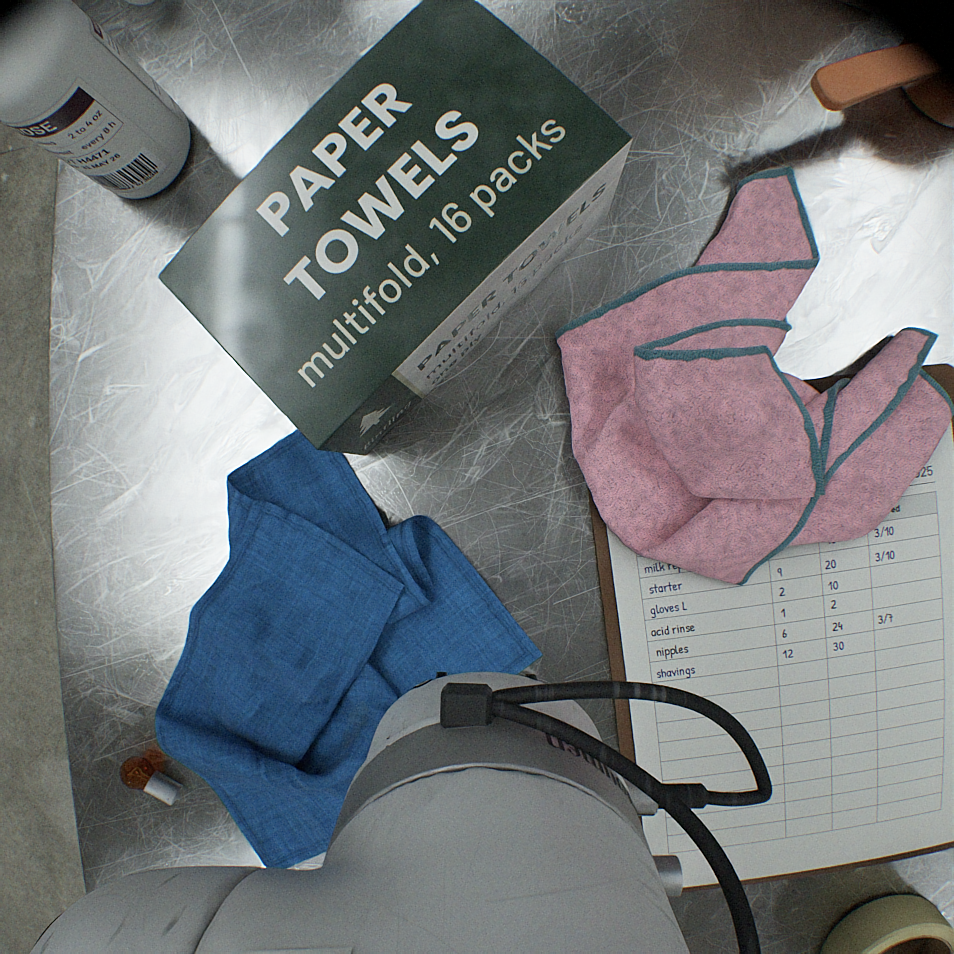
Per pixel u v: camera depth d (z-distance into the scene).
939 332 0.316
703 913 0.371
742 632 0.345
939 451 0.319
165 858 0.417
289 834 0.400
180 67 0.355
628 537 0.337
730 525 0.316
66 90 0.255
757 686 0.347
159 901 0.090
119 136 0.302
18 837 1.520
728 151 0.321
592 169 0.249
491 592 0.363
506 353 0.349
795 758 0.349
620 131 0.246
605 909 0.086
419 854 0.099
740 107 0.317
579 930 0.081
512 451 0.355
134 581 0.396
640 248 0.334
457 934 0.081
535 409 0.351
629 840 0.112
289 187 0.266
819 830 0.351
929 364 0.319
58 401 0.389
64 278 0.380
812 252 0.319
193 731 0.376
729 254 0.320
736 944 0.370
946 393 0.305
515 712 0.134
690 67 0.318
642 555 0.332
